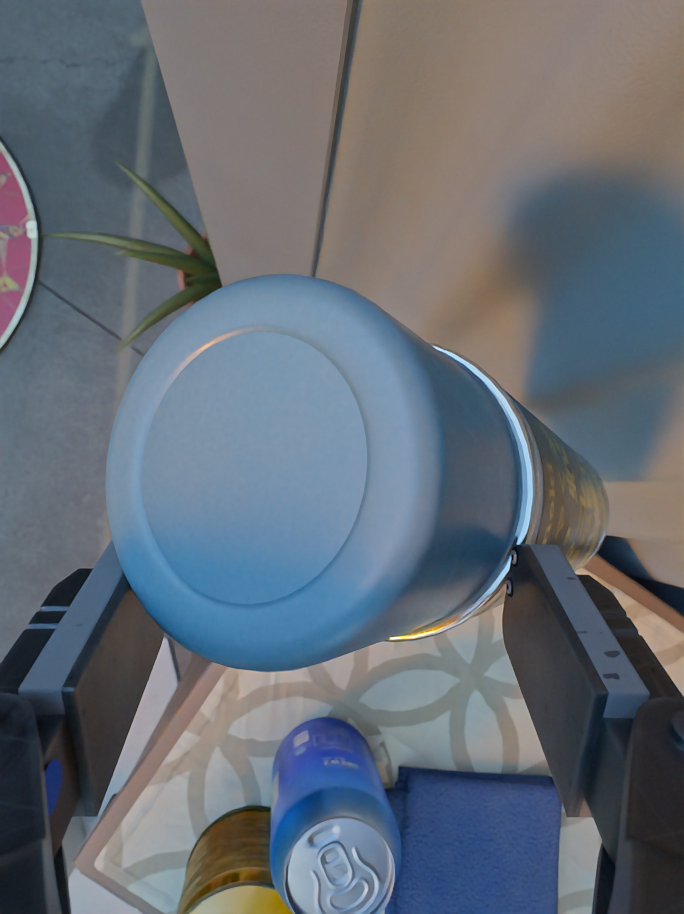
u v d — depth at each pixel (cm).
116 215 122.3
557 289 23.5
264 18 17.0
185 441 9.3
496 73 16.1
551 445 14.9
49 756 7.3
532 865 41.4
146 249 99.3
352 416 8.1
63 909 7.0
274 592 8.3
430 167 21.7
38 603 116.2
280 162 23.7
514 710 43.4
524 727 43.4
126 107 123.8
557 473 14.3
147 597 9.2
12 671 8.3
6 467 117.1
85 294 120.7
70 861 105.5
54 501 117.6
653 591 54.2
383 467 7.7
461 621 11.9
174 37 20.6
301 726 40.4
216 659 8.6
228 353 9.1
